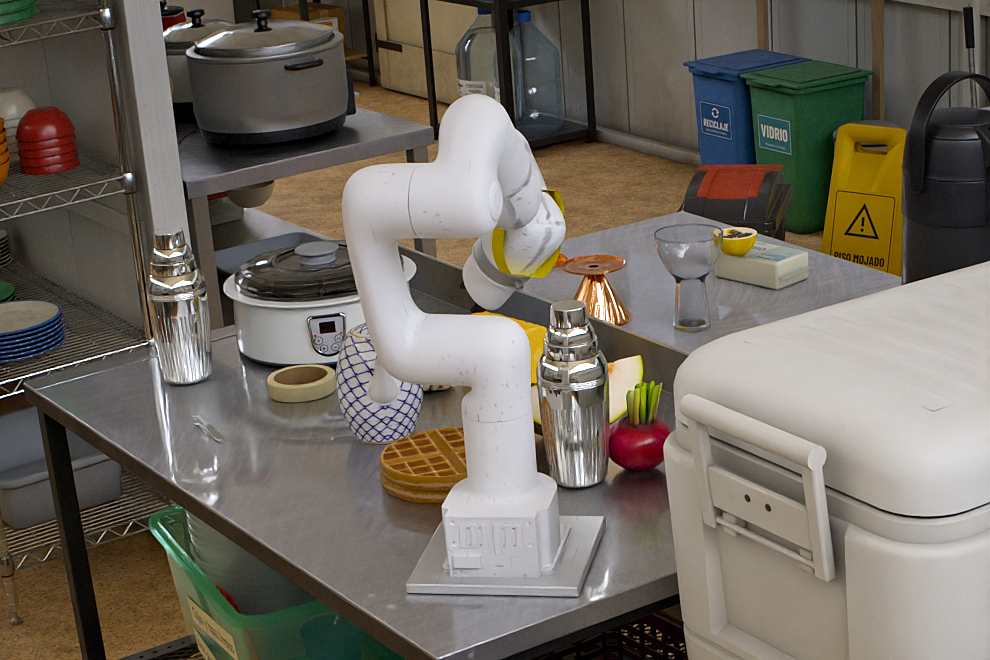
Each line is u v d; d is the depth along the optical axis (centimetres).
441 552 238.2
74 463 444.6
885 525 190.7
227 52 436.7
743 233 325.7
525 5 766.3
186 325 295.8
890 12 656.1
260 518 254.0
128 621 437.8
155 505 453.7
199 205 429.3
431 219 210.3
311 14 924.0
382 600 230.5
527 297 307.9
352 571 238.1
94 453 467.5
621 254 347.6
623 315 314.1
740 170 553.7
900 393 195.4
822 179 665.0
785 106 652.5
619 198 725.9
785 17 699.8
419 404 273.6
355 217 212.7
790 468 199.9
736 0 718.5
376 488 260.3
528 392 227.4
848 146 561.2
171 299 293.5
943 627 192.5
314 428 281.2
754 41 717.9
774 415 199.9
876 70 660.4
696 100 690.2
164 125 416.1
